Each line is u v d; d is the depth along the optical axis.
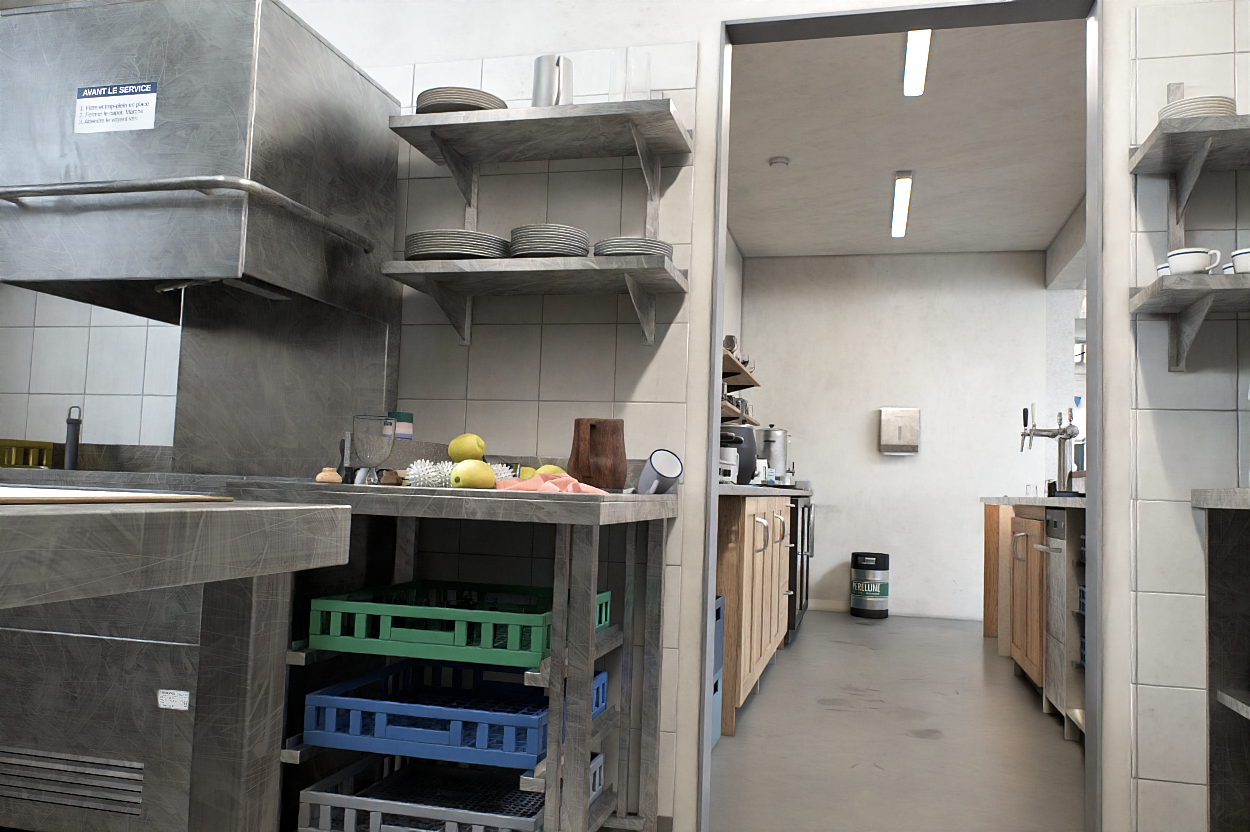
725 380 6.817
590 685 1.757
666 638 2.411
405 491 1.822
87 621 1.982
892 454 7.452
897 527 7.479
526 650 1.974
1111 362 2.219
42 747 1.984
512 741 1.849
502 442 2.556
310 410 2.611
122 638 1.960
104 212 2.048
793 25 2.484
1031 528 4.458
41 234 2.084
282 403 2.633
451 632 1.897
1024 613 4.613
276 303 2.662
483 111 2.313
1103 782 2.156
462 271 2.294
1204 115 2.000
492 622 1.878
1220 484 2.140
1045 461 7.259
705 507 2.419
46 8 2.128
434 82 2.687
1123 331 2.218
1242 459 2.133
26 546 0.410
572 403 2.518
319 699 1.953
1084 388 17.984
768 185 6.056
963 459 7.401
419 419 2.619
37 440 2.917
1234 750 2.068
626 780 2.305
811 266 7.796
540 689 2.350
